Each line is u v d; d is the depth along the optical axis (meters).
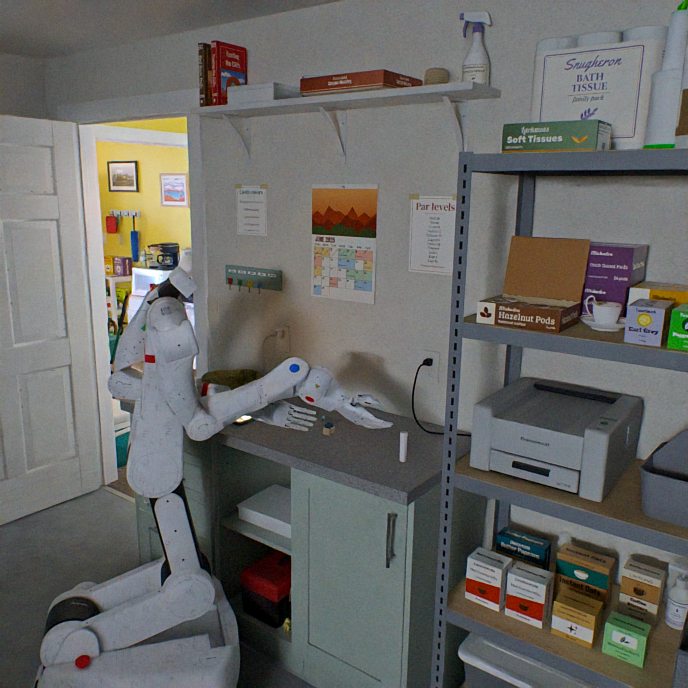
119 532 3.307
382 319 2.405
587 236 1.919
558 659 1.706
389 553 1.853
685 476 1.597
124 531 3.318
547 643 1.751
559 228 1.963
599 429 1.598
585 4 1.814
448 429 1.782
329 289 2.514
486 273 2.129
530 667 1.871
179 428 1.835
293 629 2.215
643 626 1.686
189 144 2.830
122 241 7.066
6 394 3.260
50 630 1.880
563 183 1.934
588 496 1.631
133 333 2.029
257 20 2.511
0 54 3.226
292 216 2.576
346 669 2.095
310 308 2.603
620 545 2.020
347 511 1.985
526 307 1.617
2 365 3.223
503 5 1.948
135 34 2.811
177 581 1.934
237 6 2.362
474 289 2.164
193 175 2.848
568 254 1.725
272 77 2.516
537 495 1.669
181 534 1.942
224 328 2.925
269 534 2.305
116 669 1.833
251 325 2.819
